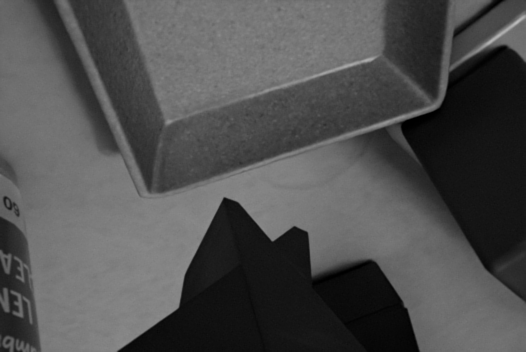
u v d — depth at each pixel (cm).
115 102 15.5
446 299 33.8
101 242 22.2
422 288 32.0
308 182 23.2
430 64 18.0
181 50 16.7
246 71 17.8
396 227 27.1
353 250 27.4
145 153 17.5
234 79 17.9
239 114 18.5
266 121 18.5
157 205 21.7
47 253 21.8
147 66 16.7
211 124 18.4
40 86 16.9
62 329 25.3
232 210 6.3
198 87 17.7
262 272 5.3
